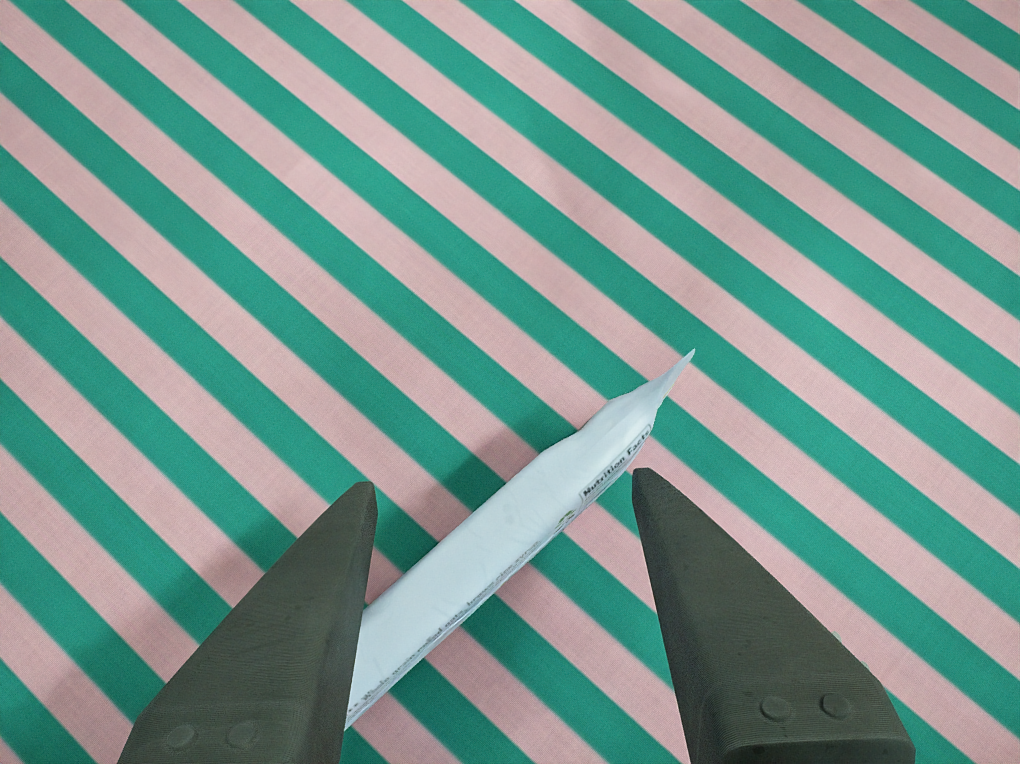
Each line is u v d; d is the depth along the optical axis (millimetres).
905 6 307
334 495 257
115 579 251
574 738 238
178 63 301
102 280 278
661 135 292
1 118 295
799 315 273
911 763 134
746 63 300
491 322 273
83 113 295
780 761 133
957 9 306
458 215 284
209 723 139
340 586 175
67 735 239
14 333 273
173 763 133
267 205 285
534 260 279
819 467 259
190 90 298
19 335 272
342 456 261
